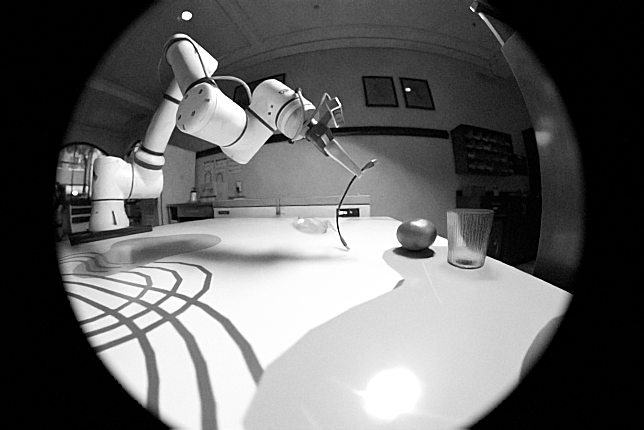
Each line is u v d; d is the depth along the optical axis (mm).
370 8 1065
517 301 86
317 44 1755
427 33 1250
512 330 59
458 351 70
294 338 113
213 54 1612
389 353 89
